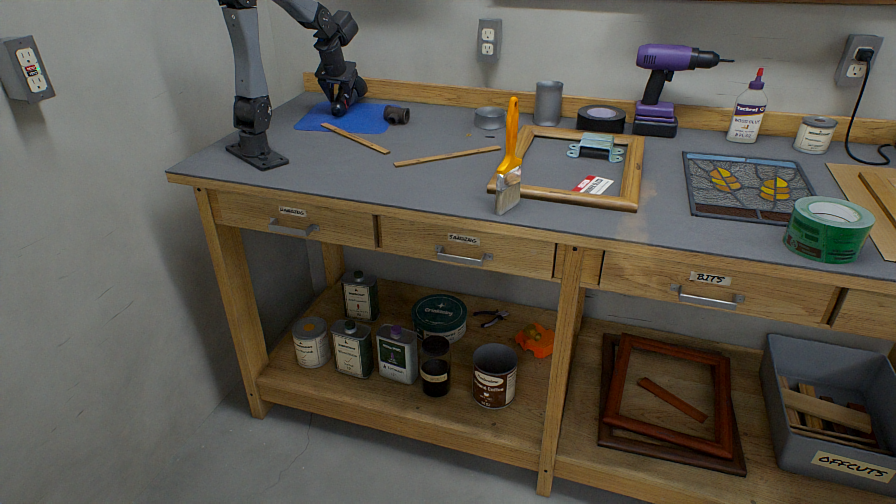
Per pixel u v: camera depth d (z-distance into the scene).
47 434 1.339
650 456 1.540
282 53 1.912
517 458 1.604
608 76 1.633
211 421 1.870
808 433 1.567
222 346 1.899
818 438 1.560
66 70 1.239
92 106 1.309
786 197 1.242
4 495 1.269
